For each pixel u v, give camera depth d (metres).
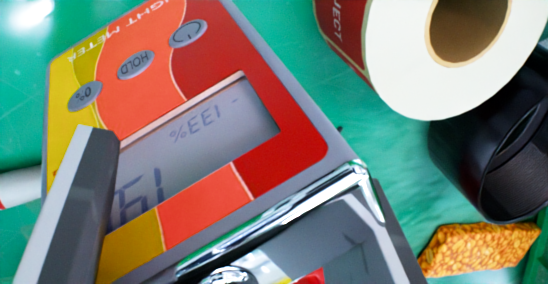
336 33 0.184
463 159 0.233
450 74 0.185
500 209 0.267
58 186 0.077
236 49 0.124
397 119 0.255
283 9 0.194
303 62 0.213
